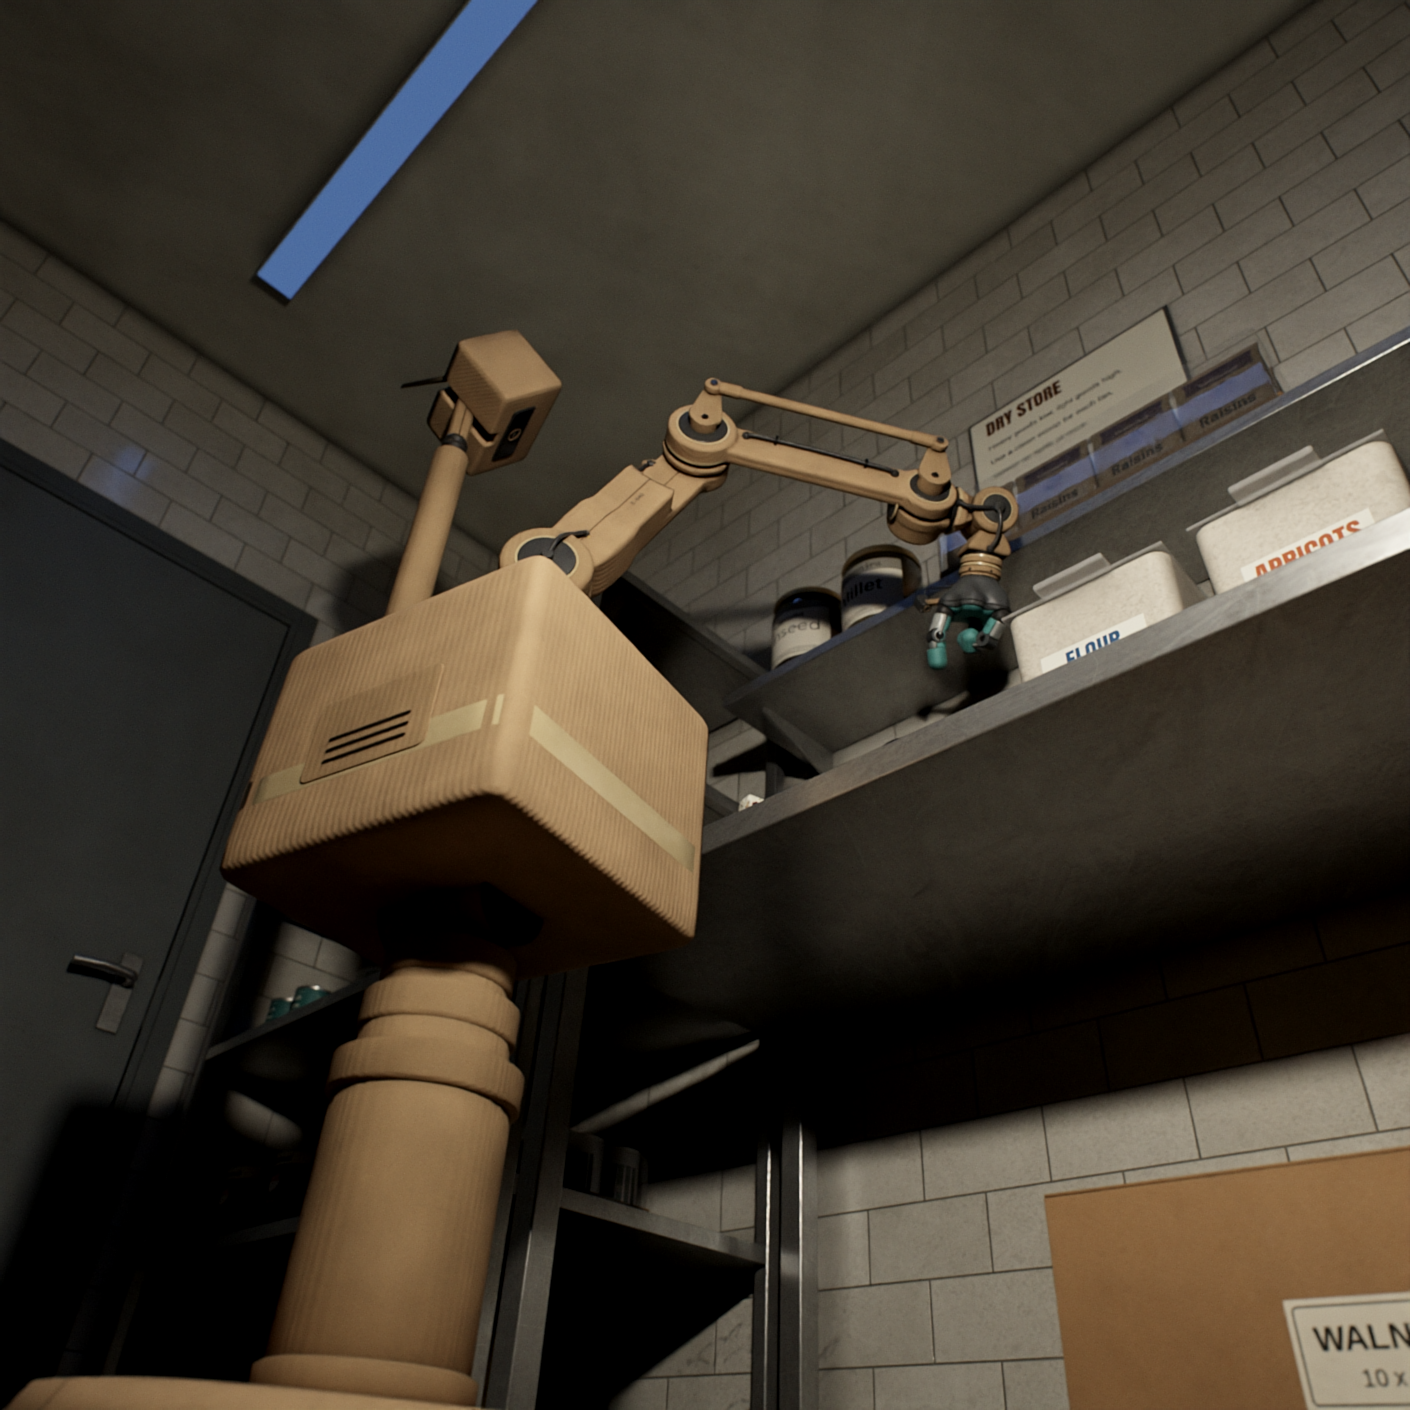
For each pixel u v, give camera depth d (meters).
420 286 2.812
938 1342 1.454
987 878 1.341
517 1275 1.259
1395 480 1.115
